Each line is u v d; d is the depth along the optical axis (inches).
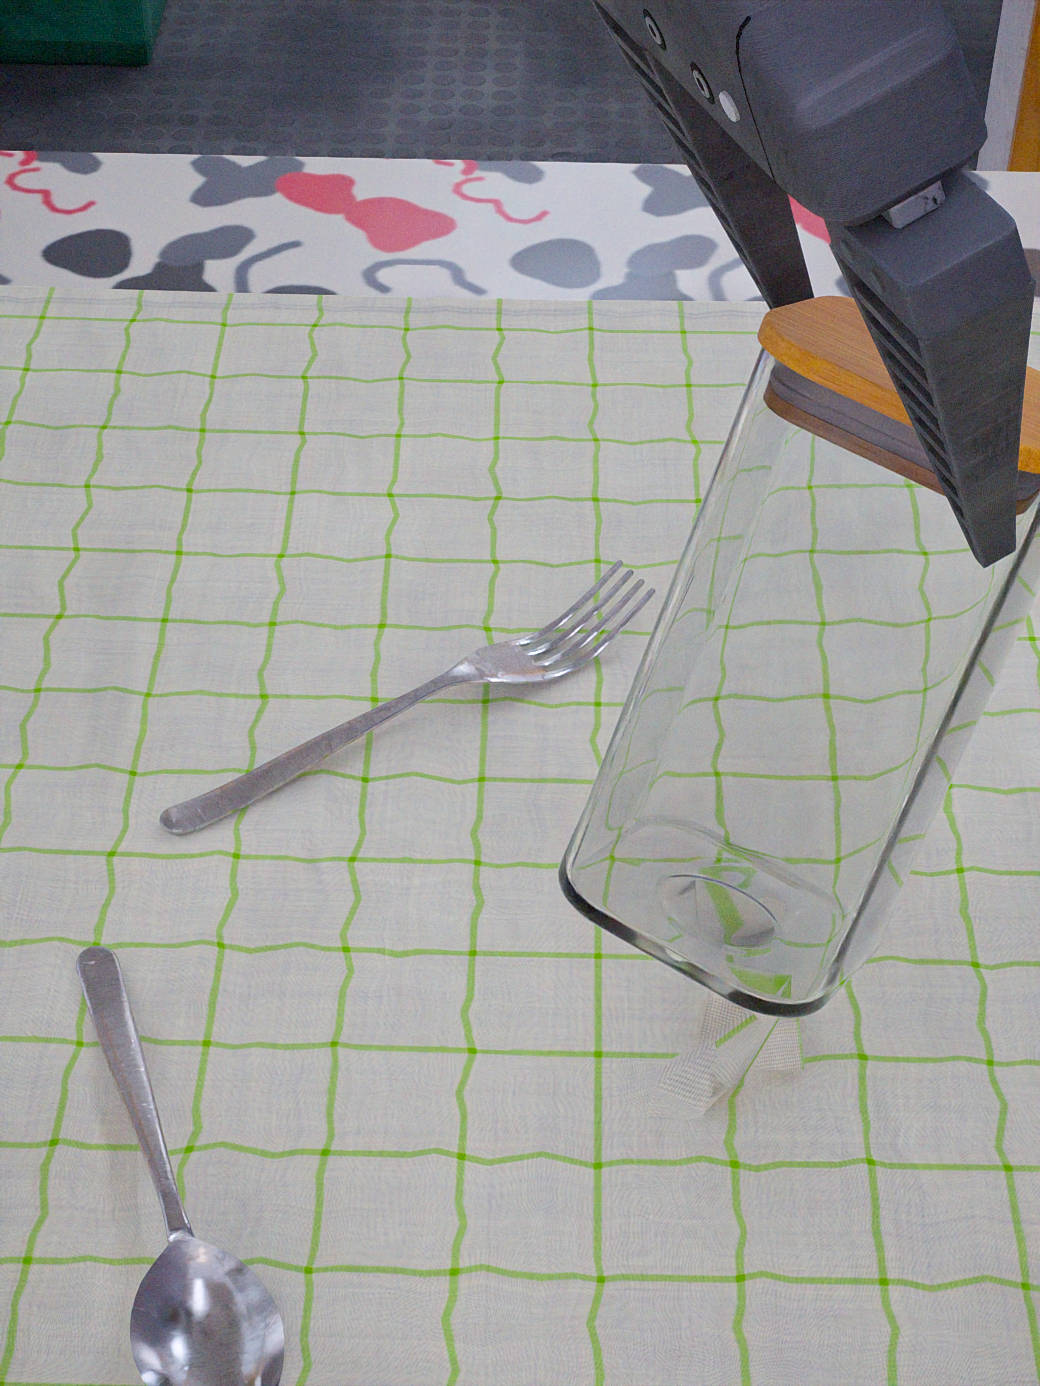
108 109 105.22
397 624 33.23
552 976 28.28
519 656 32.42
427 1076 27.12
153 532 34.76
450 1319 24.69
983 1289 25.03
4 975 28.22
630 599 32.73
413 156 102.29
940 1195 25.94
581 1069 27.22
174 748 31.25
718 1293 24.96
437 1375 24.18
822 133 14.75
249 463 36.08
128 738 31.39
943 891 29.42
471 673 31.75
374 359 38.27
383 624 33.22
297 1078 27.08
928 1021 27.82
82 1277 25.03
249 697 32.03
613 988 28.15
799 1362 24.34
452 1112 26.74
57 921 28.89
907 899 29.31
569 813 30.40
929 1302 24.90
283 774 30.58
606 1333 24.58
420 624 33.23
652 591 32.55
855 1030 27.70
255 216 41.72
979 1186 26.04
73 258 40.59
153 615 33.32
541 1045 27.48
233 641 32.91
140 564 34.19
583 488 35.69
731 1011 27.50
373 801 30.53
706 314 39.39
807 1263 25.26
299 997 28.00
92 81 107.21
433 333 38.87
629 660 32.69
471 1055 27.36
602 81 107.72
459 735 31.50
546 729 31.60
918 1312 24.81
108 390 37.53
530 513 35.20
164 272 40.28
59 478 35.74
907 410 17.57
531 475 35.92
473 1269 25.16
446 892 29.32
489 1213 25.70
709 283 40.19
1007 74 84.01
